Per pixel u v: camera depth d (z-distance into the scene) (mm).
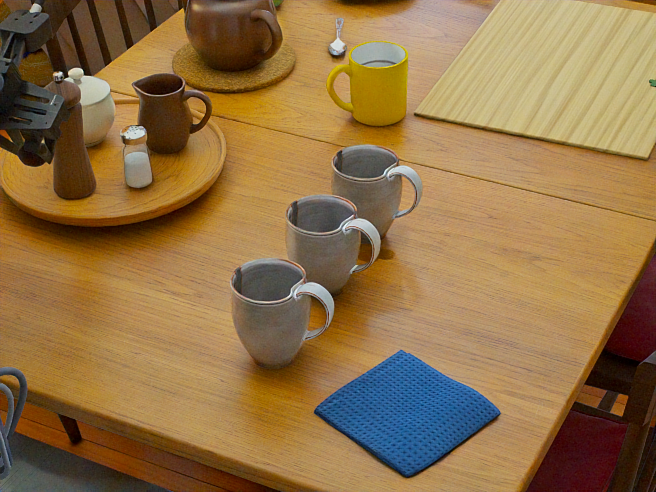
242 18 2070
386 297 1681
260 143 1980
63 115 1569
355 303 1673
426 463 1442
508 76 2109
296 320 1528
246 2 2076
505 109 2028
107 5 2856
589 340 1604
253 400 1535
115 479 1581
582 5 2300
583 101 2041
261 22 2088
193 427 1503
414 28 2261
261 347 1541
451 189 1870
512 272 1715
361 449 1468
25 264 1756
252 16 2071
